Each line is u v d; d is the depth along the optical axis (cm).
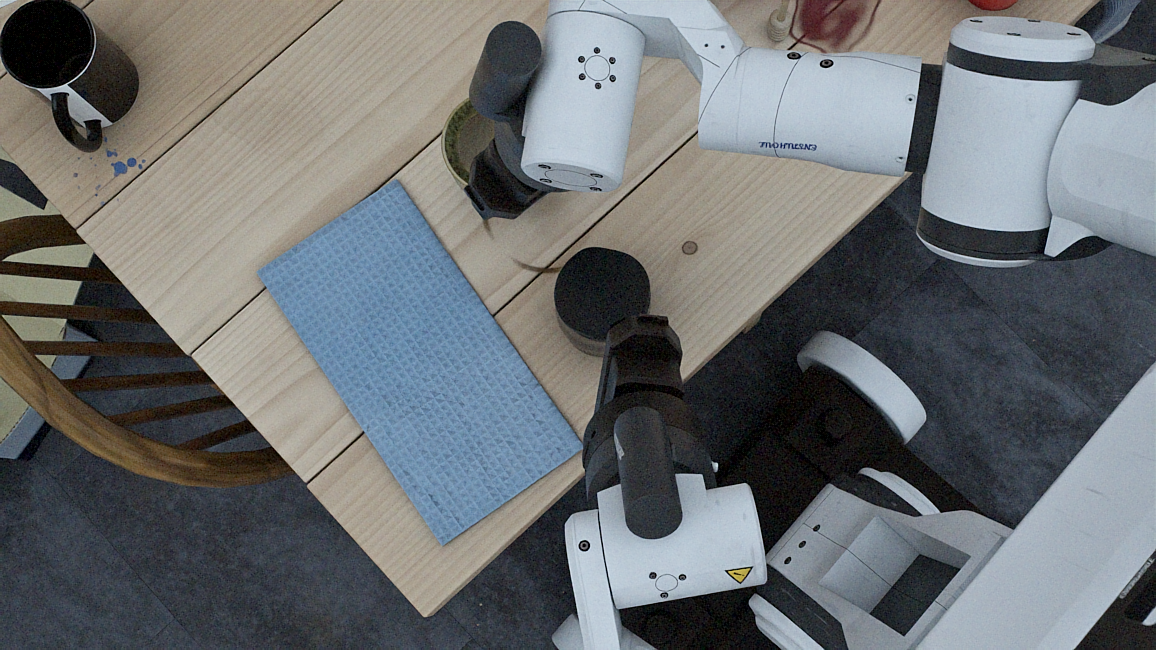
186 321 110.2
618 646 74.9
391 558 107.2
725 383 184.7
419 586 106.9
